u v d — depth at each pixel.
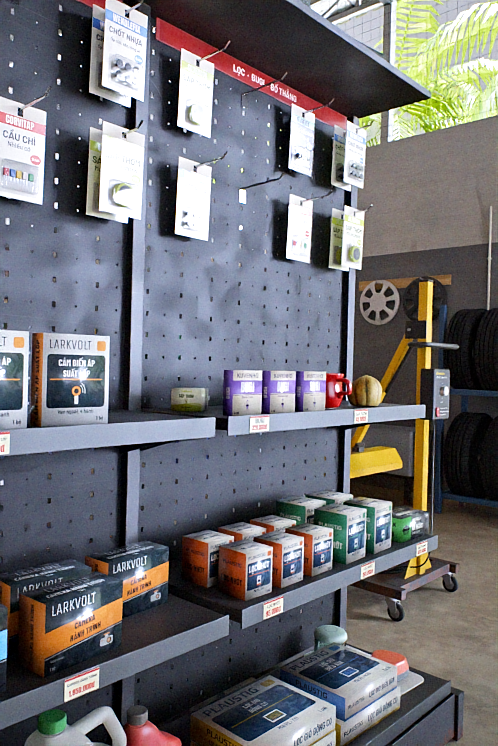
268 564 1.352
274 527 1.539
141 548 1.273
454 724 1.809
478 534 4.083
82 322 1.370
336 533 1.579
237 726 1.370
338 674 1.612
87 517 1.391
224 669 1.714
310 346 1.957
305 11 1.468
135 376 1.451
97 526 1.410
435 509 4.643
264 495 1.816
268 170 1.797
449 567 2.999
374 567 1.595
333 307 2.040
